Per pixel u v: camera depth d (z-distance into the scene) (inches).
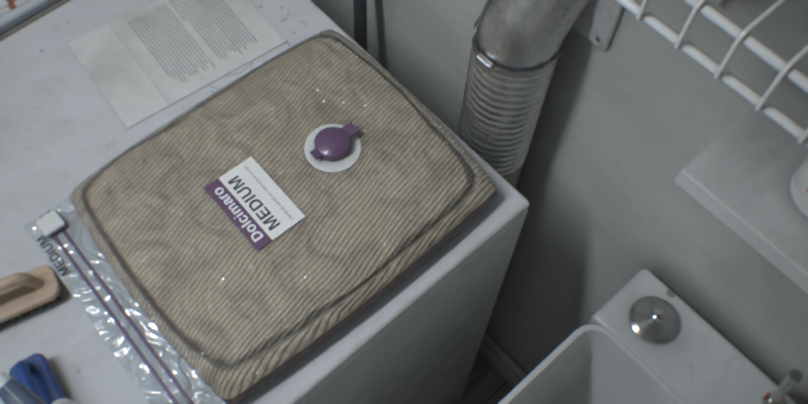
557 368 45.16
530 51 35.89
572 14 35.10
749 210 27.51
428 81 52.89
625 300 43.59
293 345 35.27
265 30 45.87
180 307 35.71
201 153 39.42
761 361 42.73
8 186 40.78
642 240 44.60
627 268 47.62
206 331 35.20
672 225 41.62
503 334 70.52
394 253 37.23
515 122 40.55
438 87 52.30
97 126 42.60
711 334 42.79
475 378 75.84
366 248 37.18
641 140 39.38
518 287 61.77
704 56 16.18
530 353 68.20
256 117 40.50
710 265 41.17
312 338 35.70
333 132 39.41
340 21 57.94
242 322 35.37
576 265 52.31
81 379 36.18
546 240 53.45
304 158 39.40
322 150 38.90
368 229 37.63
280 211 37.92
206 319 35.44
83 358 36.64
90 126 42.59
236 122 40.33
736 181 28.05
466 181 39.15
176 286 36.13
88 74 44.20
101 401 35.74
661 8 33.20
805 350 39.26
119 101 43.33
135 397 35.85
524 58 36.19
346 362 37.35
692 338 42.66
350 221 37.81
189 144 39.66
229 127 40.18
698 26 32.25
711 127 35.12
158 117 42.95
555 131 44.74
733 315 42.23
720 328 43.89
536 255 55.98
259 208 37.97
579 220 48.56
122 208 37.97
